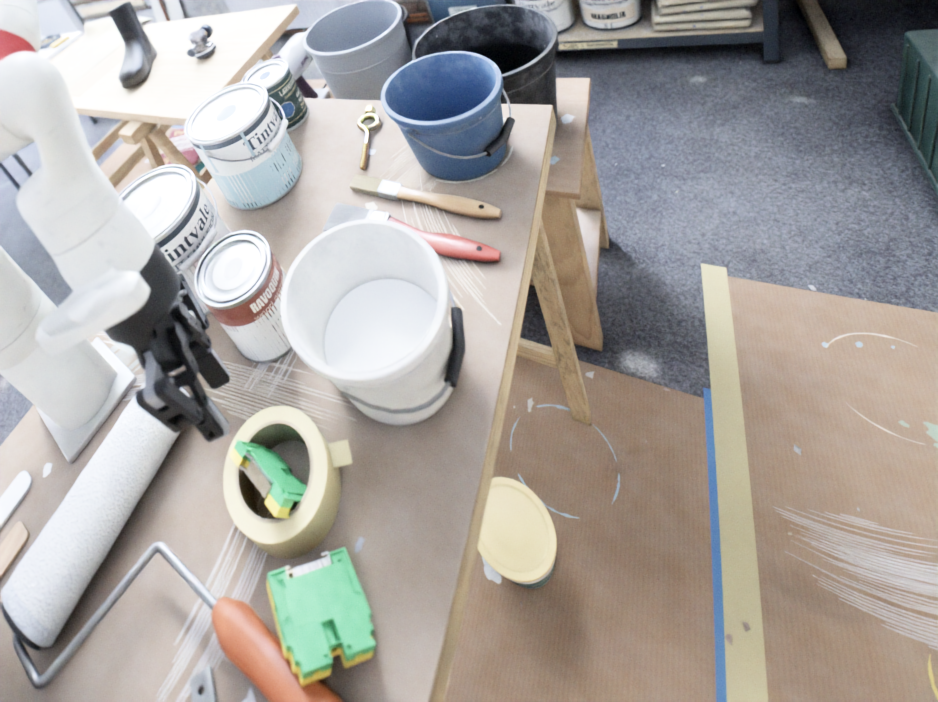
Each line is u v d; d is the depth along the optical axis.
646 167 1.339
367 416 0.464
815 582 0.637
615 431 0.896
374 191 0.706
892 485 0.675
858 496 0.684
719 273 1.037
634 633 0.678
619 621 0.695
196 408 0.362
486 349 0.469
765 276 0.990
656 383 0.929
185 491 0.474
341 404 0.485
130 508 0.459
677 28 1.548
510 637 0.732
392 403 0.416
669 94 1.510
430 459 0.411
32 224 0.362
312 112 0.975
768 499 0.728
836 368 0.817
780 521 0.703
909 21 1.313
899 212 0.963
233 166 0.767
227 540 0.423
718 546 0.712
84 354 0.593
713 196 1.184
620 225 1.237
